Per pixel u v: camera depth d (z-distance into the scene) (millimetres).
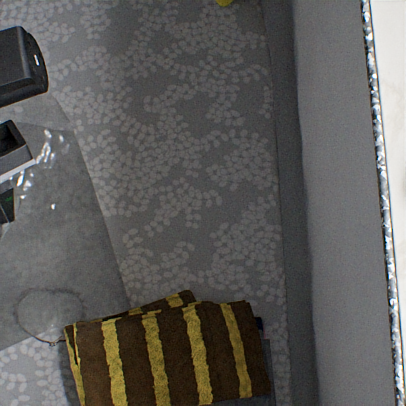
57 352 1263
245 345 1229
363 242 851
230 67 1360
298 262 1453
